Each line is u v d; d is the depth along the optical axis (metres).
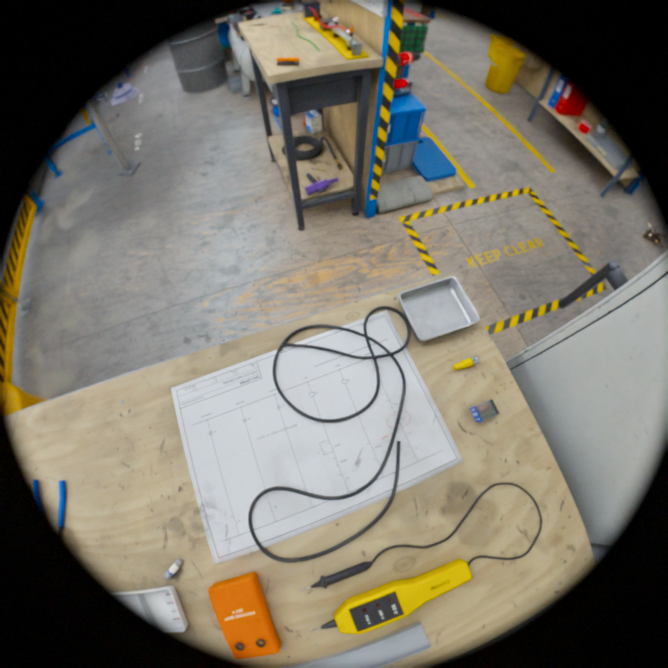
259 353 0.539
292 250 1.729
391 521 0.438
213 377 0.521
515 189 1.956
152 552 0.412
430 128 2.203
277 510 0.442
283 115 1.135
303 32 1.128
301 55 1.021
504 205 1.892
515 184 1.977
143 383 0.516
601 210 1.918
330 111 1.781
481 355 0.541
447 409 0.503
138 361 1.465
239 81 2.498
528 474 0.461
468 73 2.624
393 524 0.436
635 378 0.357
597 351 0.411
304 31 1.134
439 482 0.459
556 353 0.494
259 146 2.097
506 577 0.402
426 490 0.455
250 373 0.525
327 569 0.411
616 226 1.865
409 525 0.435
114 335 1.518
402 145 1.817
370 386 0.517
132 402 0.502
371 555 0.419
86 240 1.774
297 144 1.783
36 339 1.505
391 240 1.761
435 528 0.433
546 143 2.196
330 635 0.374
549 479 0.457
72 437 0.475
